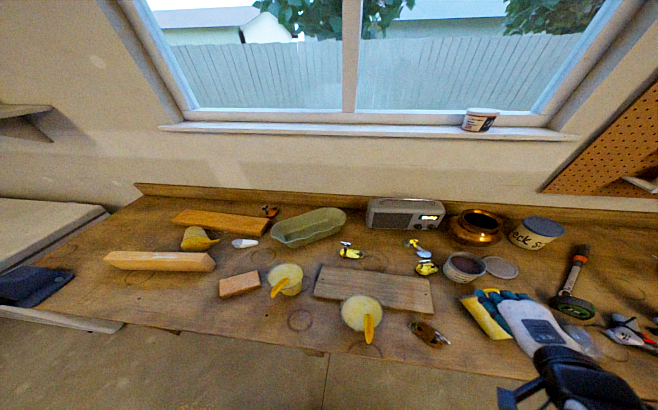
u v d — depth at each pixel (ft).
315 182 2.992
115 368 3.718
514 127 2.203
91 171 3.439
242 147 2.682
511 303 1.176
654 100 1.711
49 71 2.236
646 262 2.317
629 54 1.571
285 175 2.961
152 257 2.176
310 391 3.418
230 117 2.578
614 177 2.276
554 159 2.278
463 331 1.782
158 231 2.868
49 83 2.341
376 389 3.424
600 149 2.066
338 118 2.415
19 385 3.548
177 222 2.896
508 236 2.654
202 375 3.614
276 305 1.994
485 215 2.451
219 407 3.282
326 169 2.784
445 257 2.421
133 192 3.744
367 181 2.855
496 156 2.336
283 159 2.747
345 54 1.944
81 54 2.063
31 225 3.194
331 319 1.881
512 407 0.804
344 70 2.043
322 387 3.457
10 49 2.112
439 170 2.572
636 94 1.751
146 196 3.592
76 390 3.481
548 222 2.384
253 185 3.205
